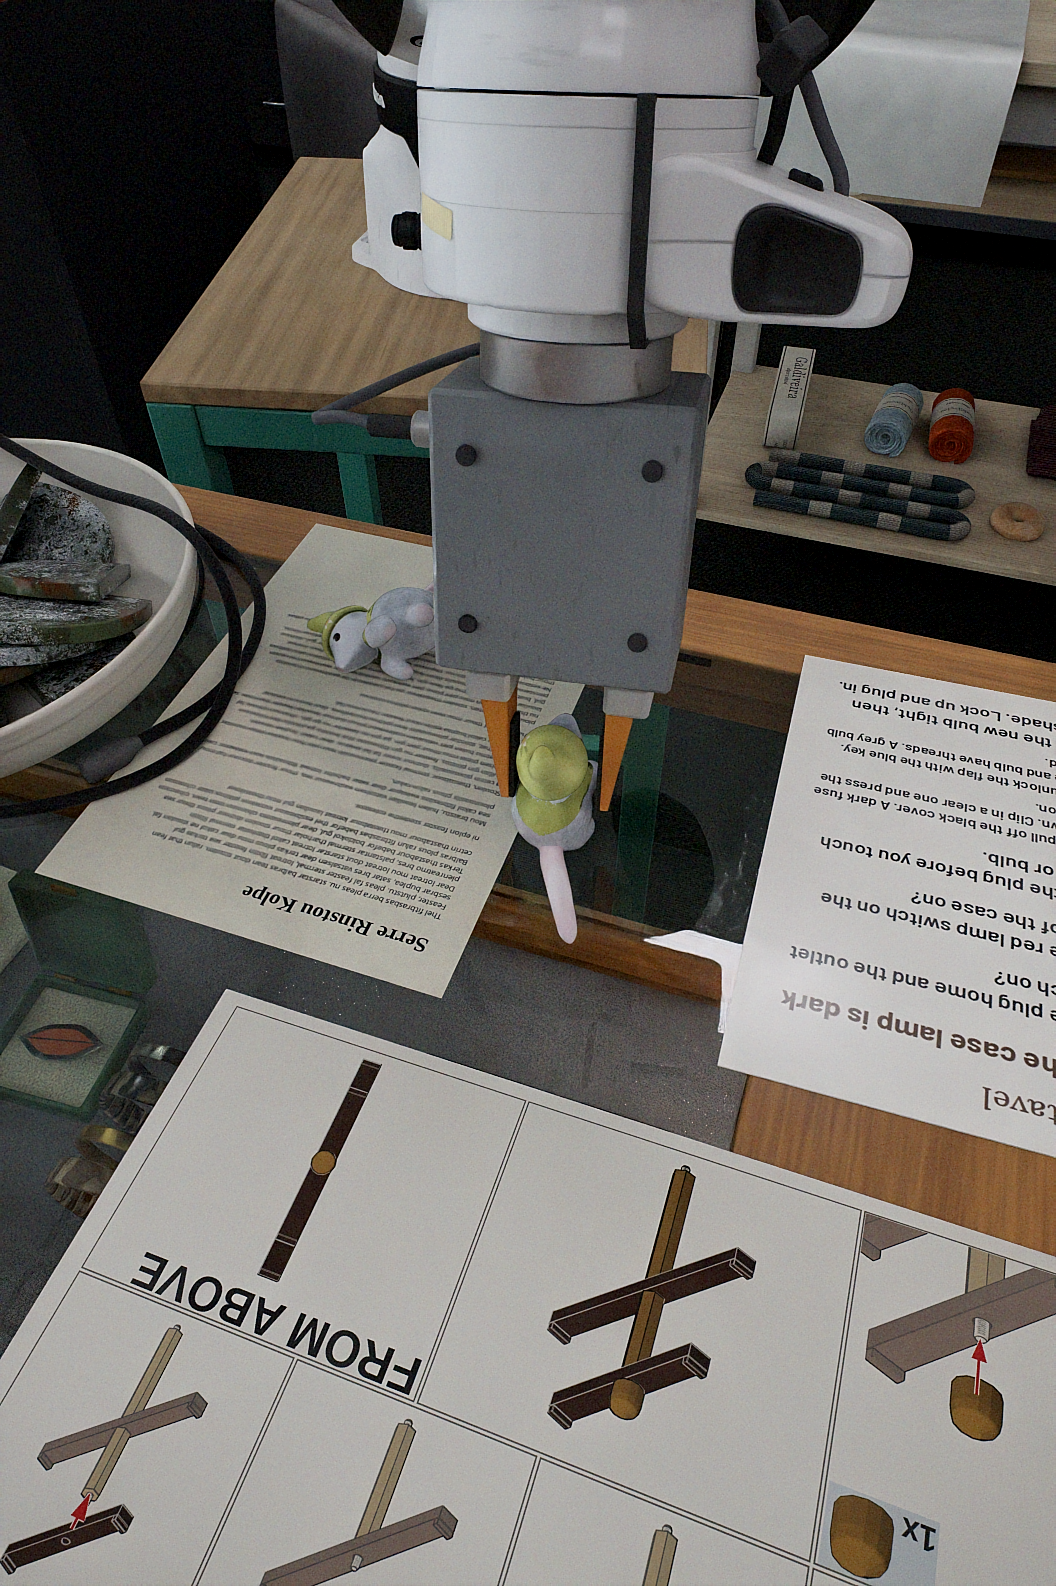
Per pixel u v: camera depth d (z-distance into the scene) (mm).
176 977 760
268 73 3181
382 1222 320
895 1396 288
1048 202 2837
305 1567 265
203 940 780
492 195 258
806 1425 284
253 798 431
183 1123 341
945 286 2832
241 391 748
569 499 314
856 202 277
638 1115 688
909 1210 321
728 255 260
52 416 2035
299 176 1000
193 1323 303
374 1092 347
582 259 259
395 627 452
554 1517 272
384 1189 327
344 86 1943
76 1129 687
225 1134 339
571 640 339
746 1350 296
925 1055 353
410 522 2169
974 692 465
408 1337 299
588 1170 330
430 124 264
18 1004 726
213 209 2105
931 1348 296
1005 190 2893
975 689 466
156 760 446
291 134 2252
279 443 778
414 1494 275
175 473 807
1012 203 2835
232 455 2340
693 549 2098
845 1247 314
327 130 2080
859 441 1944
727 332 2680
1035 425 1920
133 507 468
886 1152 333
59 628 404
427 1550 267
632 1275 310
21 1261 634
